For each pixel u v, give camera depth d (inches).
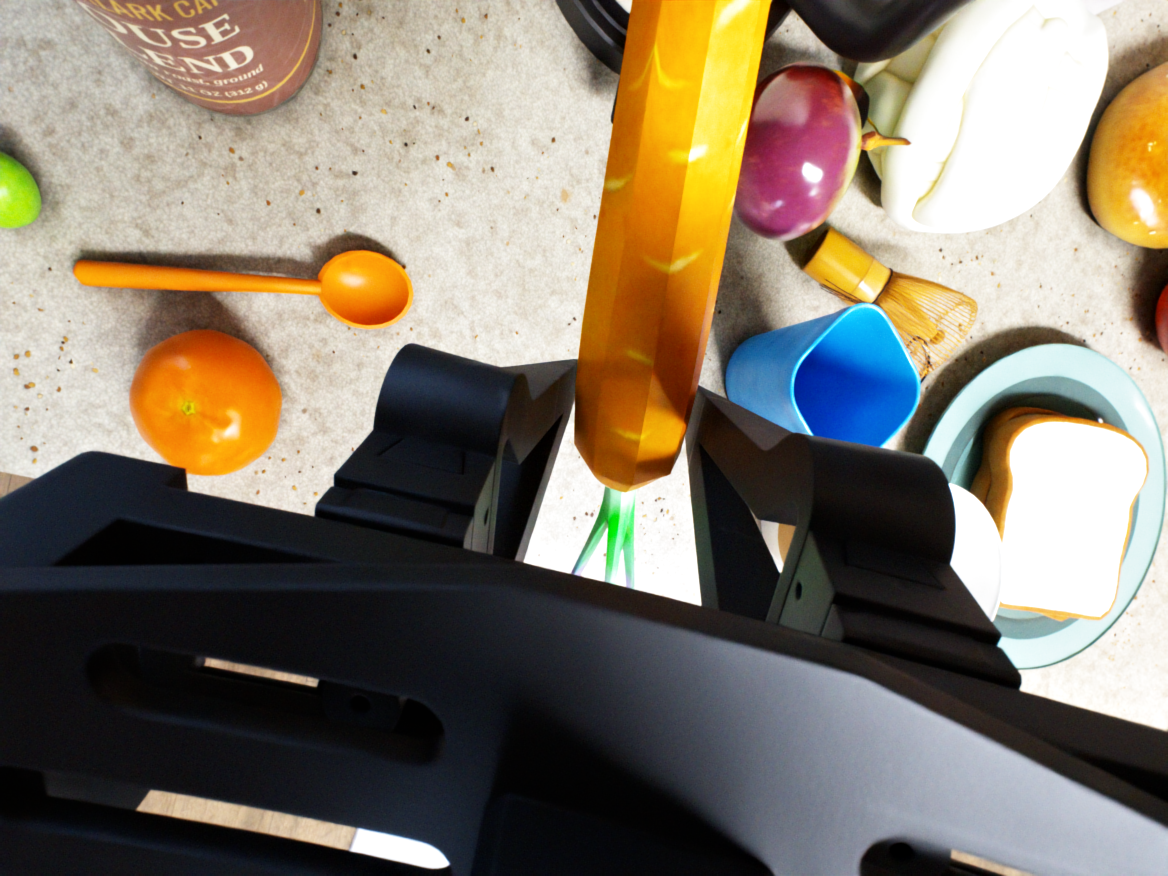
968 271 17.07
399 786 2.25
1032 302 17.58
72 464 2.94
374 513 2.91
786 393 12.22
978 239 17.02
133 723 2.26
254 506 2.87
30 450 12.95
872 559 3.25
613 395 5.26
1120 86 17.31
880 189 16.26
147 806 48.69
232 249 13.24
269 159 13.20
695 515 5.54
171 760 2.32
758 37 4.27
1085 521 17.00
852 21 12.52
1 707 2.29
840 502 3.36
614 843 2.12
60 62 12.37
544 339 14.83
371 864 2.54
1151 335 18.47
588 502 15.55
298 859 2.52
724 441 4.98
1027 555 16.72
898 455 3.55
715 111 4.24
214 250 13.18
